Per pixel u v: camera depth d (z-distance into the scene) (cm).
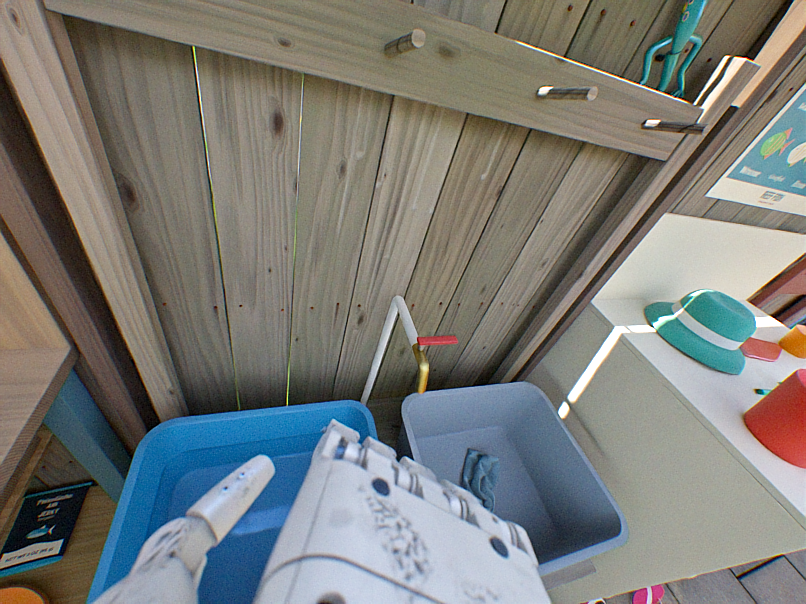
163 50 41.1
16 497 61.4
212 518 9.9
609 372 93.2
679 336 89.9
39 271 49.3
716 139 66.2
